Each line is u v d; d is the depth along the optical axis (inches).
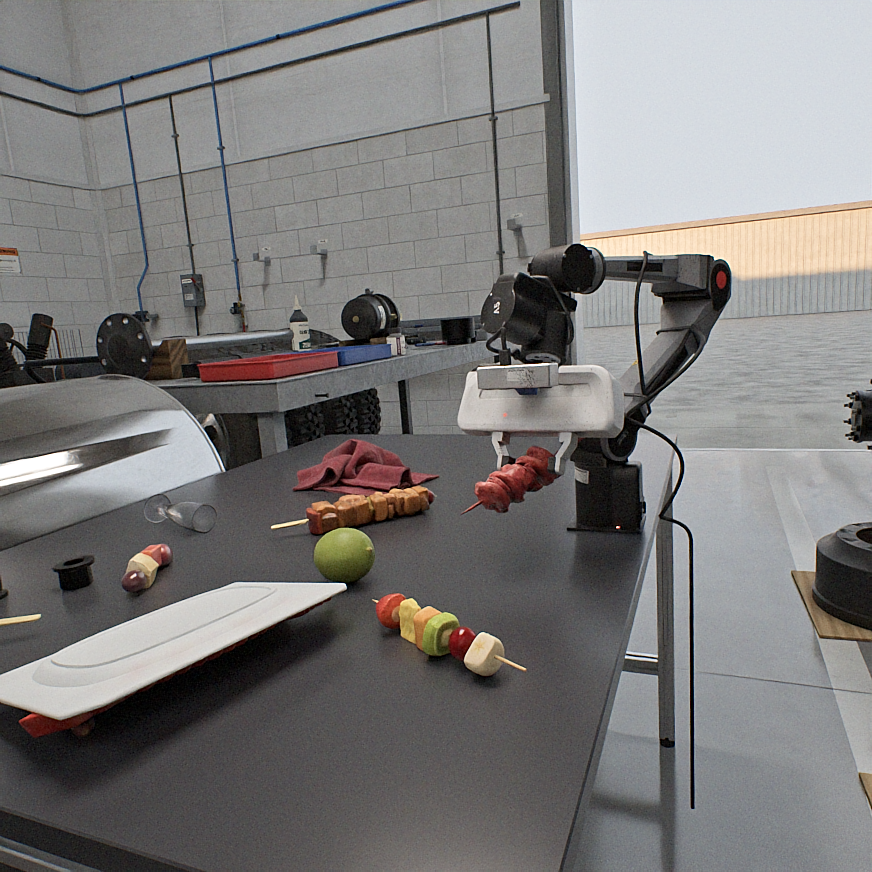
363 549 28.90
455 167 187.66
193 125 217.60
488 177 184.72
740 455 172.24
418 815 15.47
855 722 63.22
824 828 51.06
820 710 65.41
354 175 199.69
